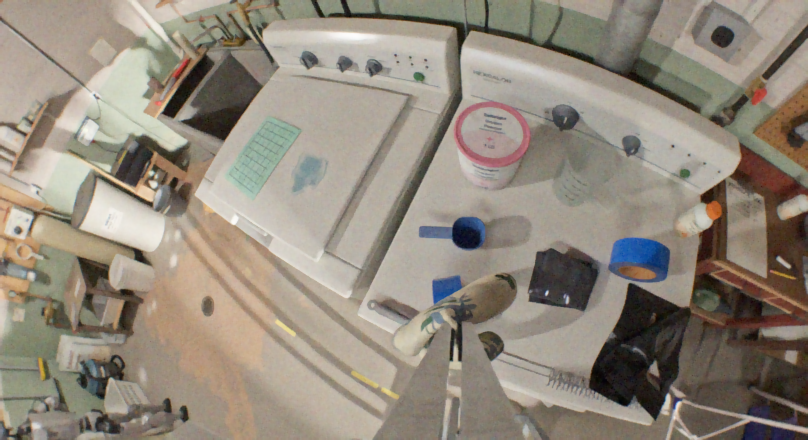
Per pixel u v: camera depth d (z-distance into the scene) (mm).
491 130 525
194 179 2152
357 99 775
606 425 965
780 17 179
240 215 723
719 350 888
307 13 961
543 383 455
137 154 1707
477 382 87
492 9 658
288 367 1428
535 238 566
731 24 258
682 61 441
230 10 1069
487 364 100
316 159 725
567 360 460
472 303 177
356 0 822
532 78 548
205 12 1133
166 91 1252
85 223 1283
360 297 676
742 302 925
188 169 2228
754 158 443
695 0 302
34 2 589
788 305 386
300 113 805
